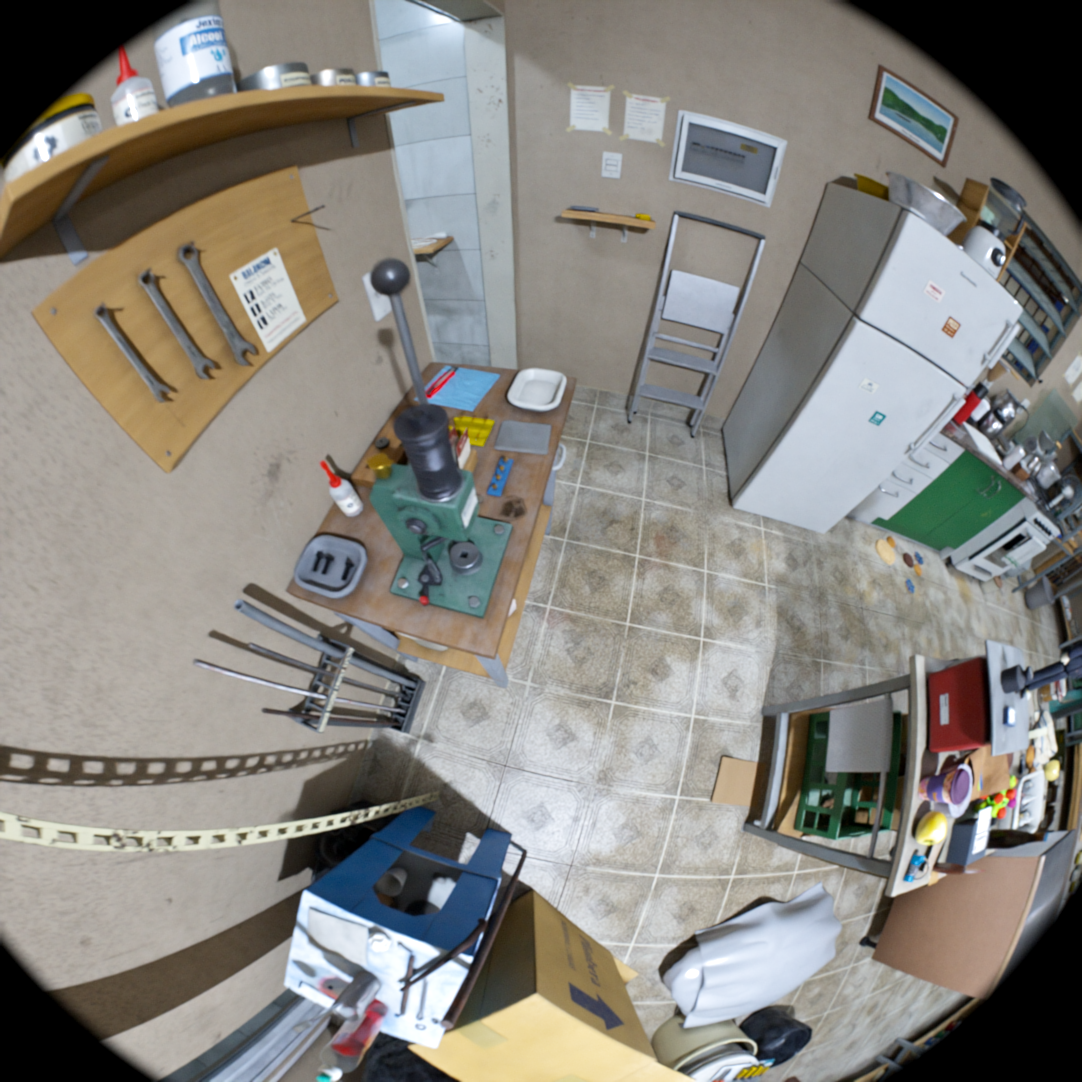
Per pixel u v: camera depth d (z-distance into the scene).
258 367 0.437
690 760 1.151
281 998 0.541
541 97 0.657
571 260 1.344
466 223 1.256
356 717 1.036
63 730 0.189
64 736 0.188
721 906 0.833
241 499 0.496
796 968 0.485
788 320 1.125
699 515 1.670
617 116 0.681
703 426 1.981
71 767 0.185
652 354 1.588
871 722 0.634
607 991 0.497
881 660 1.249
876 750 0.576
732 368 1.591
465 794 1.126
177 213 0.185
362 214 0.493
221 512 0.459
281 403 0.523
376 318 0.680
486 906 0.539
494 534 0.670
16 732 0.117
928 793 0.349
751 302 1.239
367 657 0.964
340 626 0.880
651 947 0.777
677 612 1.440
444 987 0.314
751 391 1.535
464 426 0.827
